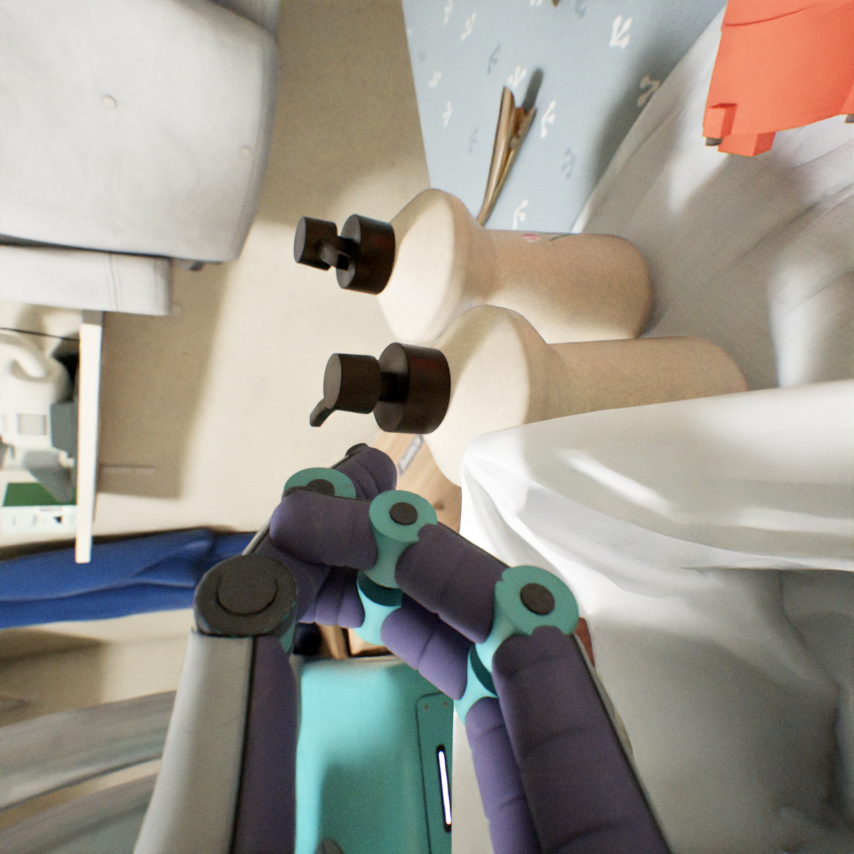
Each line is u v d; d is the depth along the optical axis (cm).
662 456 10.7
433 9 52.8
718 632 16.0
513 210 39.7
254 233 88.3
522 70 39.9
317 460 139.3
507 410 17.8
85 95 54.3
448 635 11.0
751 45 19.7
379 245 22.9
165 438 118.9
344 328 108.2
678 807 16.7
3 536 129.9
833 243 21.7
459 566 9.9
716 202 25.8
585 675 8.6
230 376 110.1
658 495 11.8
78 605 133.2
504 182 40.6
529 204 38.1
